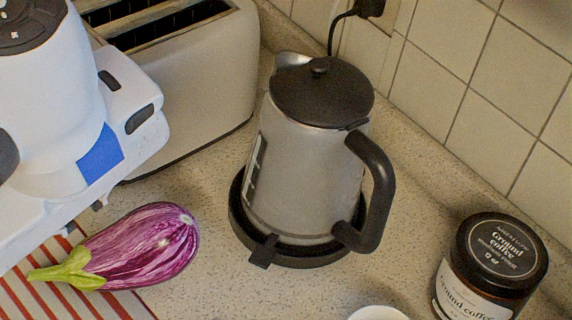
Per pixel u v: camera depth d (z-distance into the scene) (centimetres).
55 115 43.2
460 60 87.8
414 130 97.9
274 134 78.4
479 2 82.1
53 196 52.3
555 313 88.8
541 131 82.7
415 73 94.8
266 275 87.1
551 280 88.6
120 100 53.4
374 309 79.7
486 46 83.8
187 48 85.2
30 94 40.5
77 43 41.5
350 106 76.7
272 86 77.8
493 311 78.9
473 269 76.6
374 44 98.7
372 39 98.6
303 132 75.9
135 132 59.6
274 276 87.2
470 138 91.8
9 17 38.6
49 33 39.2
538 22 77.0
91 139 49.3
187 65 86.2
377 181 74.6
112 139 50.6
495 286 75.9
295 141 76.9
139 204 92.1
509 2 78.9
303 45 108.9
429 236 94.6
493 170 90.9
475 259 77.5
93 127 49.1
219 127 98.5
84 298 81.6
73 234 87.4
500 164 89.6
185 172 96.8
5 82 38.9
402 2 91.4
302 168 78.9
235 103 97.9
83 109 45.3
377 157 74.3
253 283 86.1
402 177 101.3
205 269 86.6
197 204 93.3
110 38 84.6
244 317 82.8
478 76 86.6
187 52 85.3
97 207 67.1
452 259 80.0
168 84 85.8
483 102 87.6
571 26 74.2
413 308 86.6
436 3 87.1
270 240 85.8
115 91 53.8
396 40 95.1
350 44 102.7
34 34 38.6
